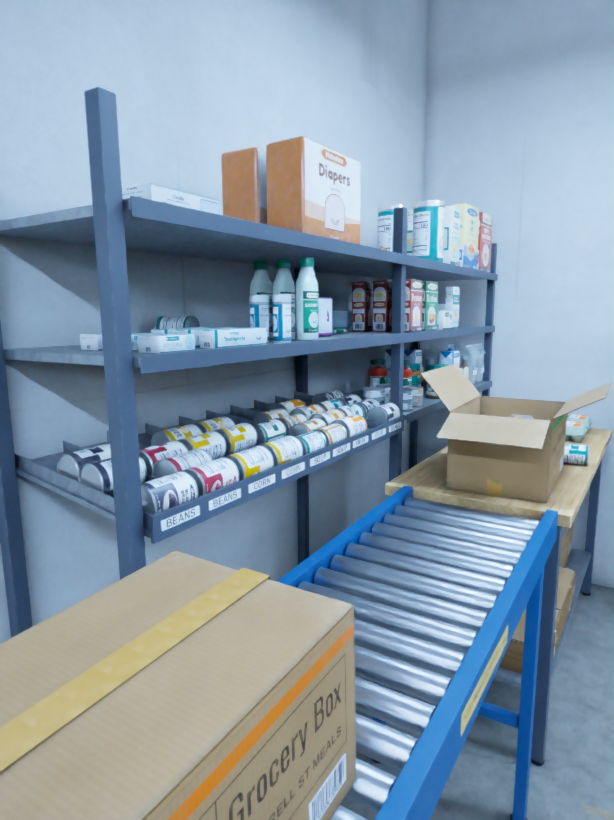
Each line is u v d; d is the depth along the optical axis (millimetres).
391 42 2635
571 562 2679
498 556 1375
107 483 1099
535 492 1690
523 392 3007
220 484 1162
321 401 1979
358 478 2747
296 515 2292
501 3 2778
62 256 1314
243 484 1218
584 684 2165
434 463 2137
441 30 2949
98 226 907
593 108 2638
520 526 1560
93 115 874
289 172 1381
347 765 712
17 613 1255
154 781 442
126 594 724
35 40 1215
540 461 1668
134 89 1442
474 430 1666
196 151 1644
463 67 2918
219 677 561
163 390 1618
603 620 2612
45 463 1272
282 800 583
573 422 2547
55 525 1360
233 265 1827
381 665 976
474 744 1869
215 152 1711
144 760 462
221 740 487
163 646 610
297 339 1464
